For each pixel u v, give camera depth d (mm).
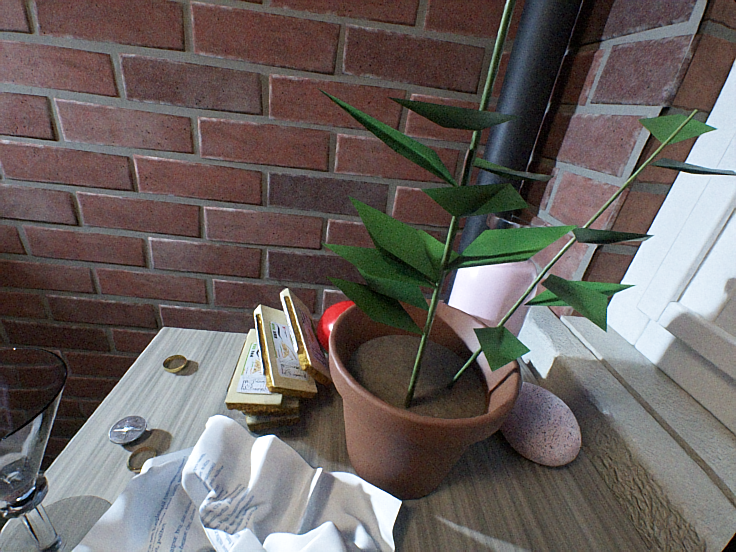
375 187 601
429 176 594
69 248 638
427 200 611
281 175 588
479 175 537
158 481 222
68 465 244
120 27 487
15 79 513
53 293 683
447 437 183
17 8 472
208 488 221
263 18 485
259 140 560
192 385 322
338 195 606
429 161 104
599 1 436
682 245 341
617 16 403
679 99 335
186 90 524
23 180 582
